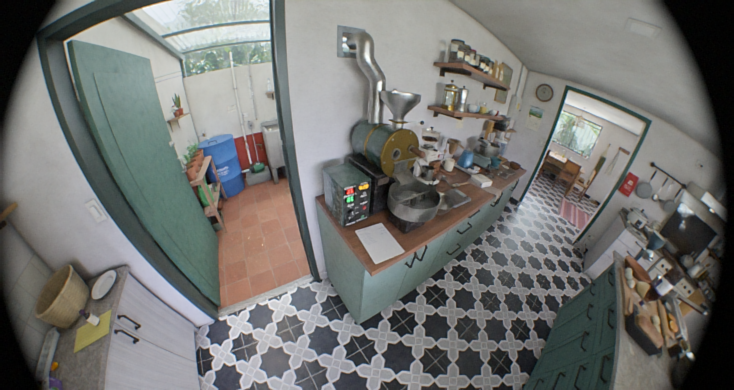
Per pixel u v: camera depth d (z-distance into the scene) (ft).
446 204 3.476
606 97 3.336
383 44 2.618
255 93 8.131
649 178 2.544
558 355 2.259
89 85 0.829
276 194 9.004
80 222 1.153
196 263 3.802
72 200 0.984
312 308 4.653
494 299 4.721
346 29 2.192
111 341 1.035
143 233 2.183
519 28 2.613
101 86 1.062
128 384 0.914
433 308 4.686
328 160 3.442
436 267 4.921
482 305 4.614
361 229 2.986
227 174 8.003
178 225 3.442
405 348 3.840
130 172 1.941
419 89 3.579
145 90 2.355
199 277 3.706
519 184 8.471
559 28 1.766
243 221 7.302
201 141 7.770
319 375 3.281
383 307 4.281
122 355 1.098
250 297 4.690
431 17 2.625
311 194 3.650
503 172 5.207
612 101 3.171
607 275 2.313
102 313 1.128
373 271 2.386
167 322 2.505
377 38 2.503
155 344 1.875
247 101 8.133
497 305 4.545
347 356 3.687
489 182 4.254
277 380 3.062
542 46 2.959
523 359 3.118
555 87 5.128
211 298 3.973
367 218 3.234
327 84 2.618
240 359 3.278
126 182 1.817
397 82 3.222
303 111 2.680
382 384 3.164
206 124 7.500
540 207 8.940
